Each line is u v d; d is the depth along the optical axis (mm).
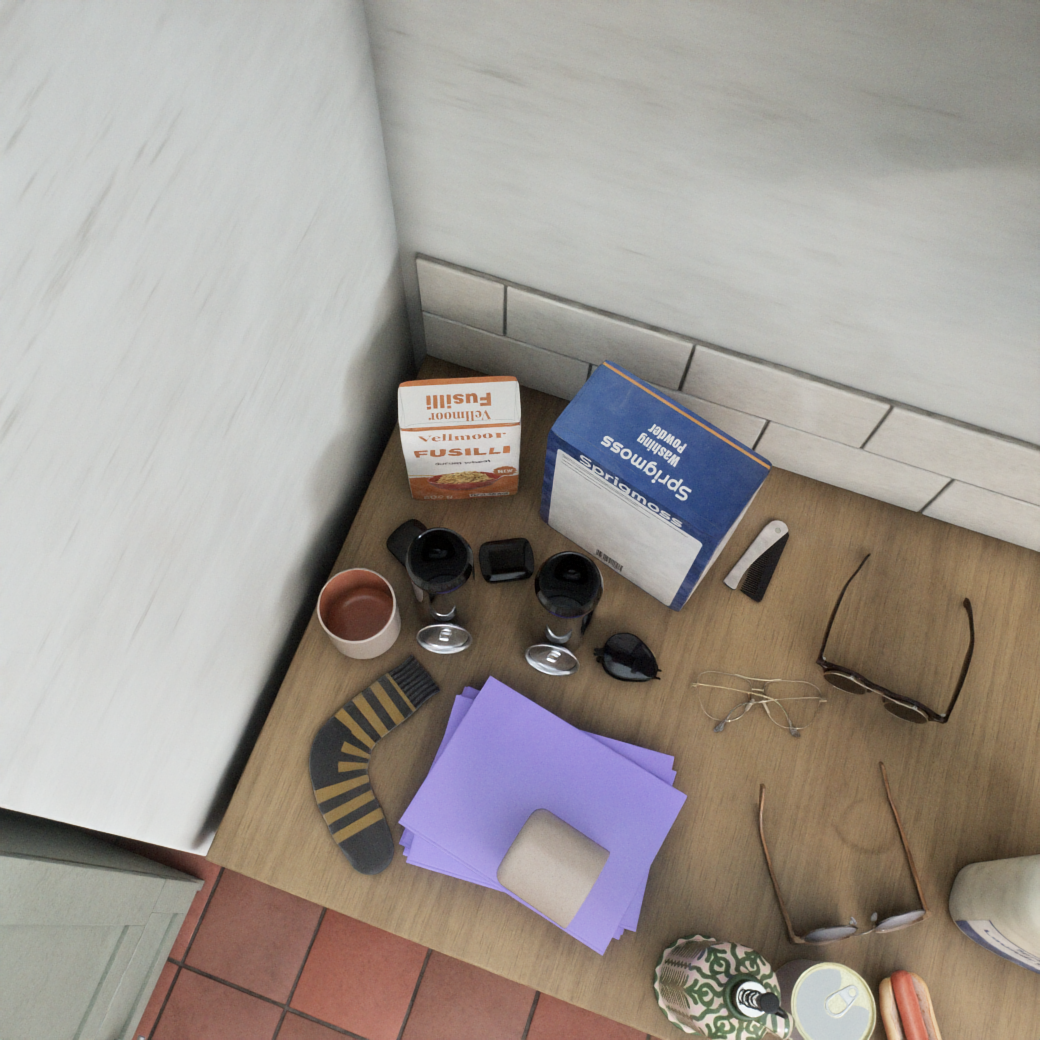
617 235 960
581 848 966
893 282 888
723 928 1051
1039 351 902
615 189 905
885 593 1178
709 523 956
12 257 508
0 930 1156
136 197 595
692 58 750
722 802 1095
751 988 822
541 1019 1834
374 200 984
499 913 1054
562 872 950
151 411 695
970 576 1186
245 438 868
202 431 783
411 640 1155
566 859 955
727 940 1047
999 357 928
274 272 815
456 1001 1843
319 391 1010
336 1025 1829
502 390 1055
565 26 764
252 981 1853
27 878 1160
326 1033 1823
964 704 1133
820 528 1205
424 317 1199
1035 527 1147
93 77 523
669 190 882
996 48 661
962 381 977
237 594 973
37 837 1451
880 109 734
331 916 1892
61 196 529
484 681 1139
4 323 518
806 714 1128
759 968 877
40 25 474
